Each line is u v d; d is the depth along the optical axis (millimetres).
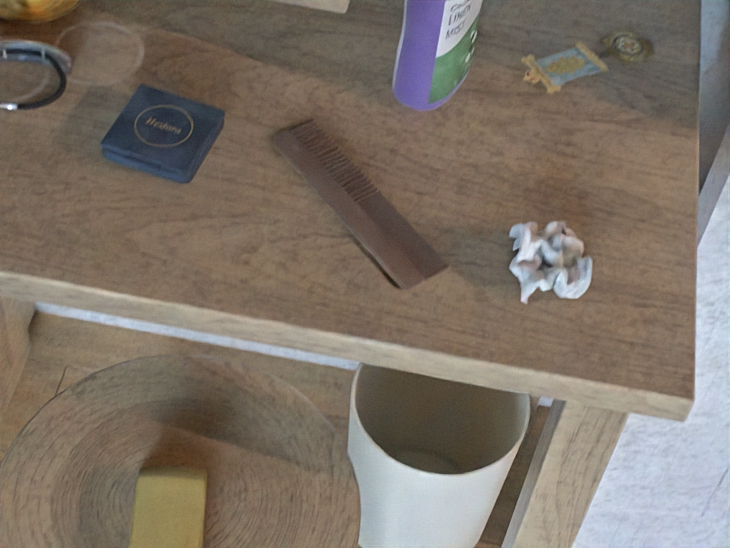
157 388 1273
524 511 1187
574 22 1185
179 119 1047
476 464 1732
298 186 1039
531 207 1047
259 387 1283
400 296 982
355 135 1078
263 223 1013
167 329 1853
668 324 988
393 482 1512
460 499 1523
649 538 1612
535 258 994
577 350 966
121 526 1182
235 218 1014
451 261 1007
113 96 1081
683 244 1037
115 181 1026
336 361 1846
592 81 1141
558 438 1087
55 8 1133
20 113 1061
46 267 970
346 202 1028
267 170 1047
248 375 1290
